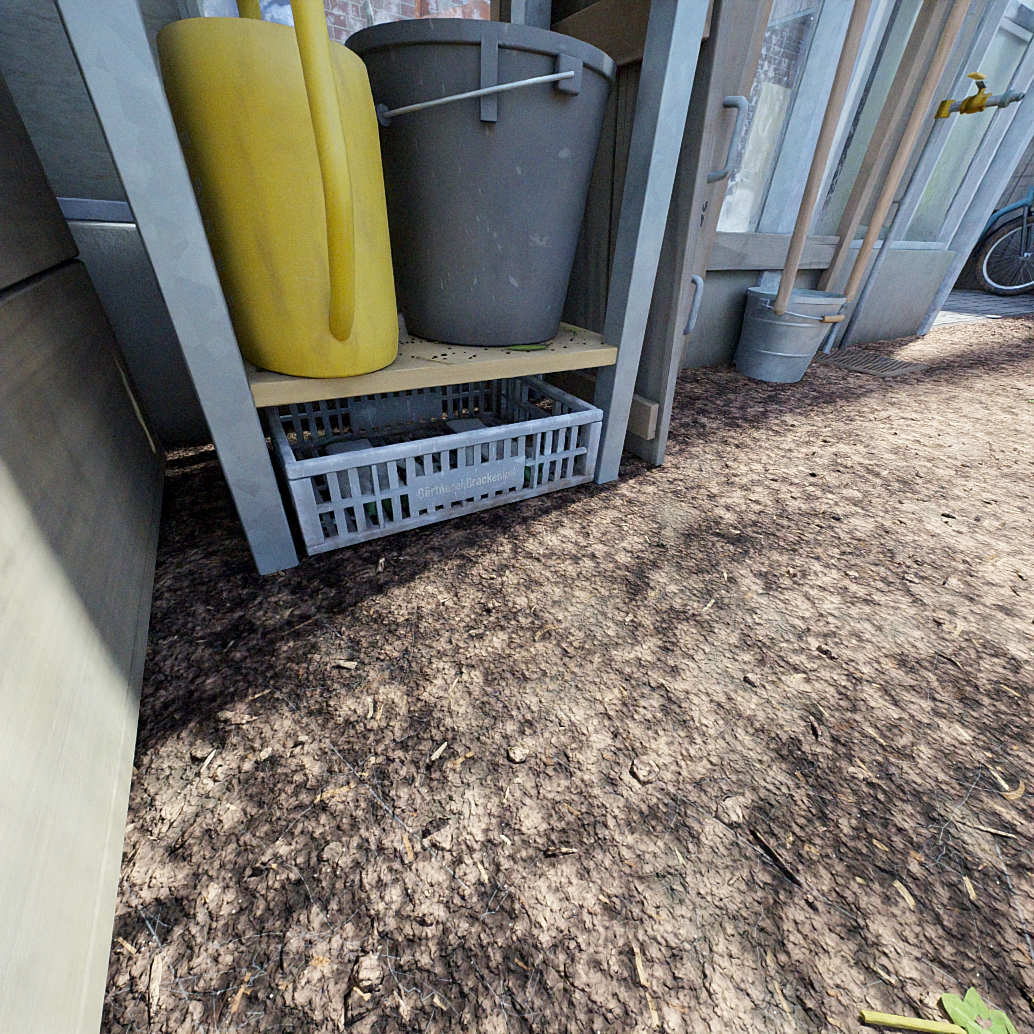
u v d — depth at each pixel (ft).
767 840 0.956
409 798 0.987
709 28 1.489
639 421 2.344
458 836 0.926
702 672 1.314
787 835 0.965
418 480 1.732
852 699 1.259
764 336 3.805
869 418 3.224
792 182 3.694
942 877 0.910
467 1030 0.718
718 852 0.931
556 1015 0.732
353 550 1.713
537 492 2.053
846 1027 0.738
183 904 0.828
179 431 2.430
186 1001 0.731
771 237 3.776
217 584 1.517
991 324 7.259
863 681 1.308
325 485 2.042
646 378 2.277
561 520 1.928
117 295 2.061
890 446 2.804
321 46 0.836
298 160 1.072
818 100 3.430
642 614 1.493
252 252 1.178
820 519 2.058
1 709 0.614
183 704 1.157
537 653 1.325
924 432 3.034
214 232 1.226
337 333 1.248
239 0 1.234
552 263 1.701
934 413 3.376
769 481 2.346
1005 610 1.592
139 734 1.089
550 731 1.124
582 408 2.087
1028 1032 0.747
